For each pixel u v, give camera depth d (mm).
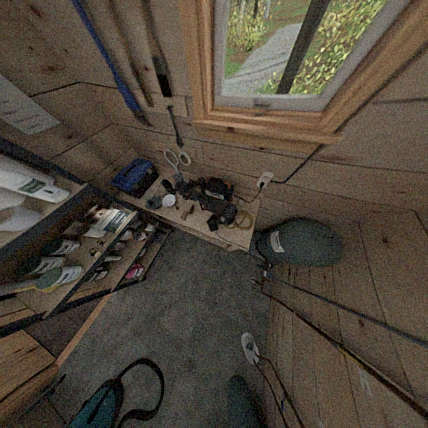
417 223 529
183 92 474
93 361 1159
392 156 412
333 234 632
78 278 716
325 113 391
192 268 1471
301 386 734
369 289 579
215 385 1028
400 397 421
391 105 329
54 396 1098
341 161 470
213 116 506
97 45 433
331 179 548
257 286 1331
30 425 996
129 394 1049
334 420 584
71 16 448
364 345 546
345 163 472
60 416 1062
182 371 1075
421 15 252
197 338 1163
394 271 533
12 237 459
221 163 734
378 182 493
